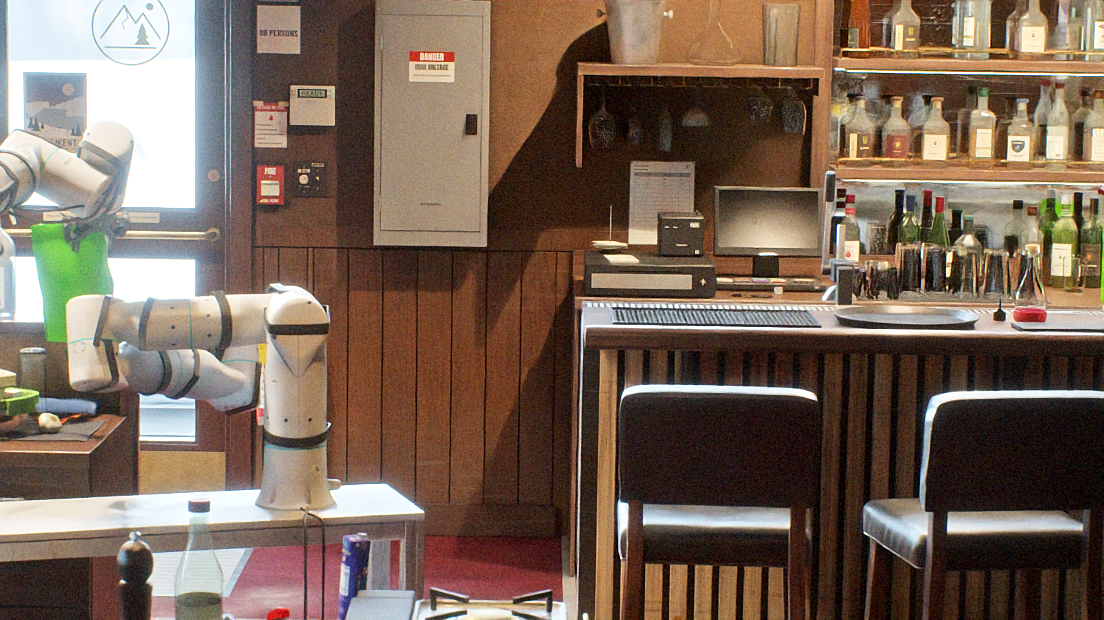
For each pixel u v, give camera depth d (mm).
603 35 8478
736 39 8480
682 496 5201
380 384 8627
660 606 6332
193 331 4983
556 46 8482
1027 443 5159
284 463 4982
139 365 5041
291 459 4979
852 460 6285
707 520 5311
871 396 6287
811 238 8286
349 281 8582
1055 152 8364
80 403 5498
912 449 6282
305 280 8581
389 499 5103
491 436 8651
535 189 8543
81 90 8692
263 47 8480
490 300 8591
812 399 5117
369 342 8609
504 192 8544
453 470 8666
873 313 6304
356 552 4092
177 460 8836
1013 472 5177
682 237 8173
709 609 6333
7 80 8677
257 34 8474
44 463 5087
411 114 8406
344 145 8523
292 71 8491
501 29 8475
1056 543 5279
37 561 5134
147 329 4964
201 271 8753
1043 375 6281
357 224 8557
